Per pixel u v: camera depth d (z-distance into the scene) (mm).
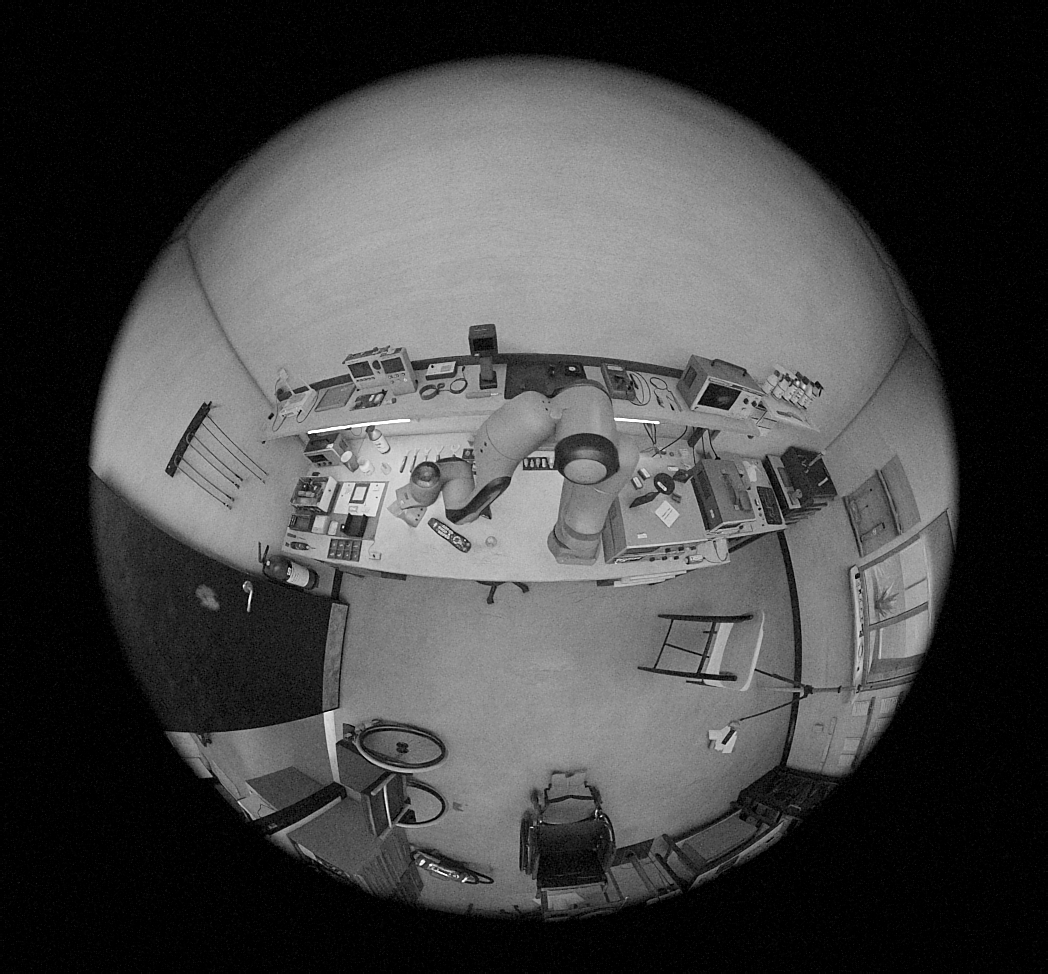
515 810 739
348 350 794
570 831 439
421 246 490
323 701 957
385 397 794
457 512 610
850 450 816
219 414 565
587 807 725
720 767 689
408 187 292
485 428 459
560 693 1304
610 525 906
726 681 639
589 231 462
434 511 1073
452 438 1282
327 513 1056
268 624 746
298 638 950
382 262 509
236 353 572
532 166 275
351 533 963
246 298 376
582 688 1316
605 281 612
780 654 1156
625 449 442
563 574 938
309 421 763
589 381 433
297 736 791
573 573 939
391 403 774
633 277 581
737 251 362
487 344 645
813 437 1059
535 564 959
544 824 540
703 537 740
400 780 616
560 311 731
